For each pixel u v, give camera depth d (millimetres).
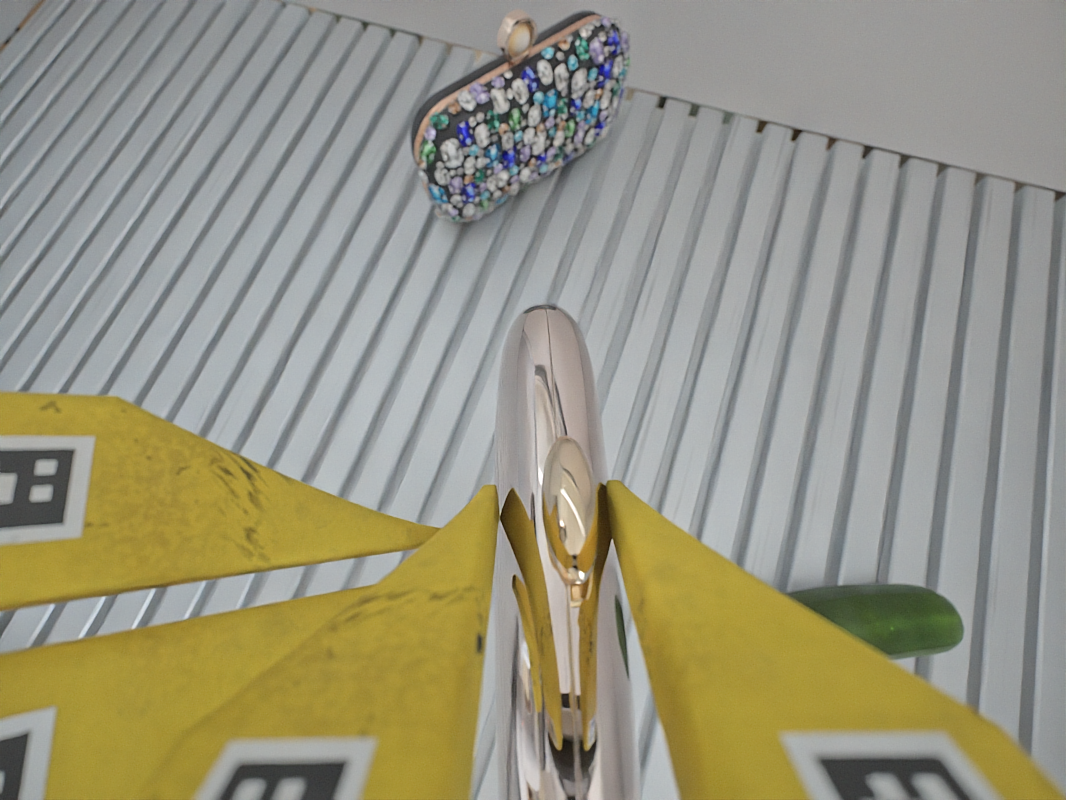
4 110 440
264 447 343
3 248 398
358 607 78
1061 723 281
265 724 57
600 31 316
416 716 57
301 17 464
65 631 312
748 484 337
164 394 356
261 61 448
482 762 294
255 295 378
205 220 401
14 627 313
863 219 381
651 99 422
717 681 60
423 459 337
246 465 98
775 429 335
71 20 470
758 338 355
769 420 347
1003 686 287
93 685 73
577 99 334
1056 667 289
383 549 111
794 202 387
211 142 423
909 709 55
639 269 388
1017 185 639
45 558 75
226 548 90
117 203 415
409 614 75
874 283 364
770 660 62
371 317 369
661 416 340
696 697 59
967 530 312
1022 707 291
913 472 324
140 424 89
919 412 335
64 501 79
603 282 373
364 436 344
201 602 322
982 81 332
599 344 357
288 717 58
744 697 57
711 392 344
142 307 378
